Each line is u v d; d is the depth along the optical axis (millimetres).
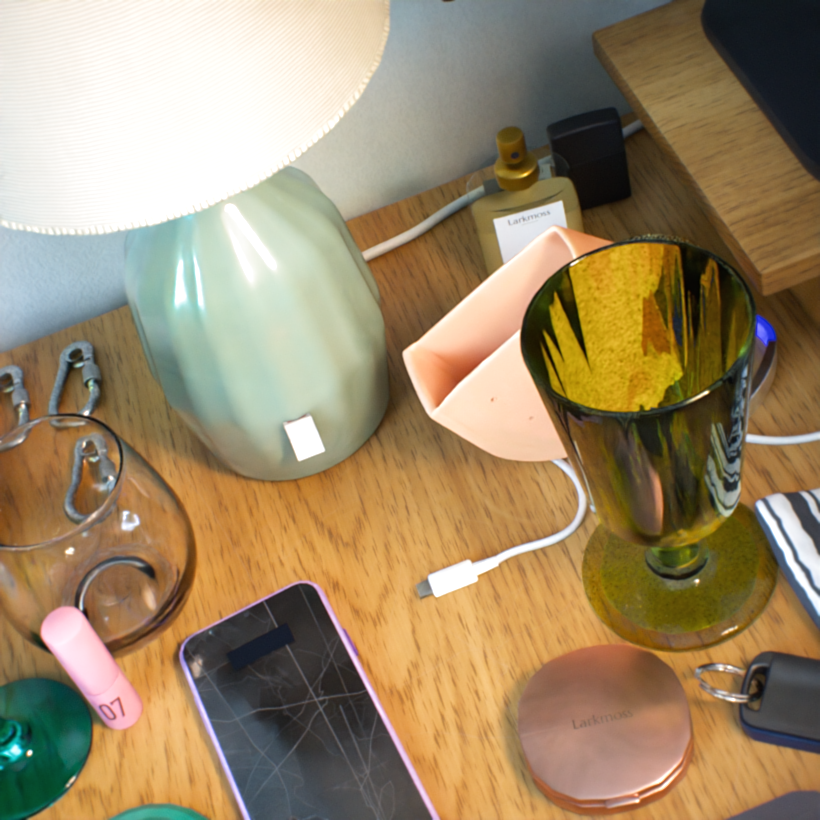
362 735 661
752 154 721
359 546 735
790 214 692
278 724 673
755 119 736
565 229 678
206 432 738
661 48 784
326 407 724
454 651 687
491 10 847
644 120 765
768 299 777
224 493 774
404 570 721
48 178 558
